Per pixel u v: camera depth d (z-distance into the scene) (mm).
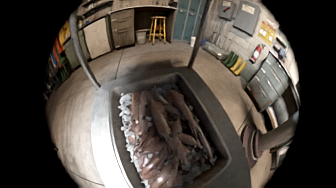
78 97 419
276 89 273
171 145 173
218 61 1336
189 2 748
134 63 847
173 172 132
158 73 415
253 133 362
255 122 546
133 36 1024
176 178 122
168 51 1170
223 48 1456
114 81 341
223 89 784
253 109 679
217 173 113
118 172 116
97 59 916
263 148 170
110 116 182
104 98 272
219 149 181
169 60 969
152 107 229
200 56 1261
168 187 103
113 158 145
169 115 249
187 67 495
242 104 694
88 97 464
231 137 241
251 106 707
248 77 1078
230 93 768
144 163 142
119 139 166
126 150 166
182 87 330
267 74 394
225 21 939
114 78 658
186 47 1470
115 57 938
